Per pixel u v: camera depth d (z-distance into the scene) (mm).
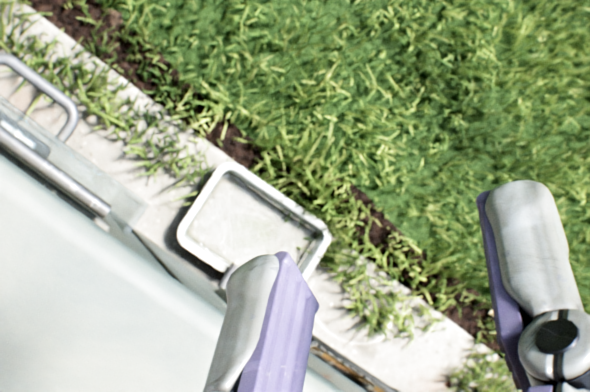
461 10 1169
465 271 1181
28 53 946
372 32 1123
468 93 1175
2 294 303
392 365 1136
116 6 1025
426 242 1137
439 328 1156
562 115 1225
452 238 1173
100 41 1011
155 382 322
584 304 1248
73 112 557
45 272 308
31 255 306
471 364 1174
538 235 125
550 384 104
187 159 1044
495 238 129
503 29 1173
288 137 1062
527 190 134
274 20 1087
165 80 1040
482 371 1163
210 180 1019
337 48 1114
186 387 326
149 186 1030
